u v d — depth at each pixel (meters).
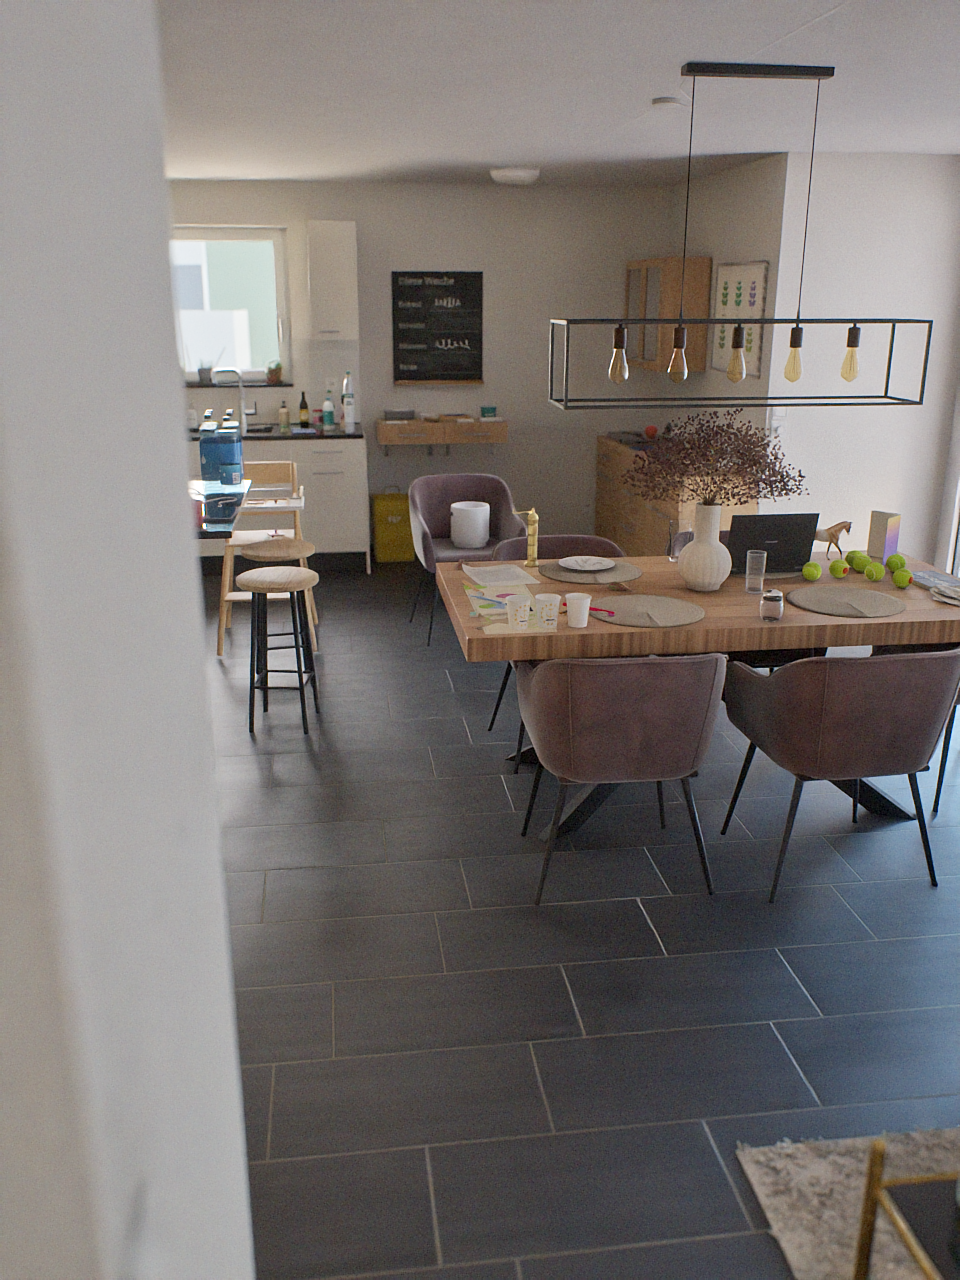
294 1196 2.203
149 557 0.980
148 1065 0.881
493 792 3.985
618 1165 2.282
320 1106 2.447
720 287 6.304
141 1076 0.850
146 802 0.918
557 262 7.209
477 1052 2.621
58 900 0.627
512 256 7.160
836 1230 2.115
